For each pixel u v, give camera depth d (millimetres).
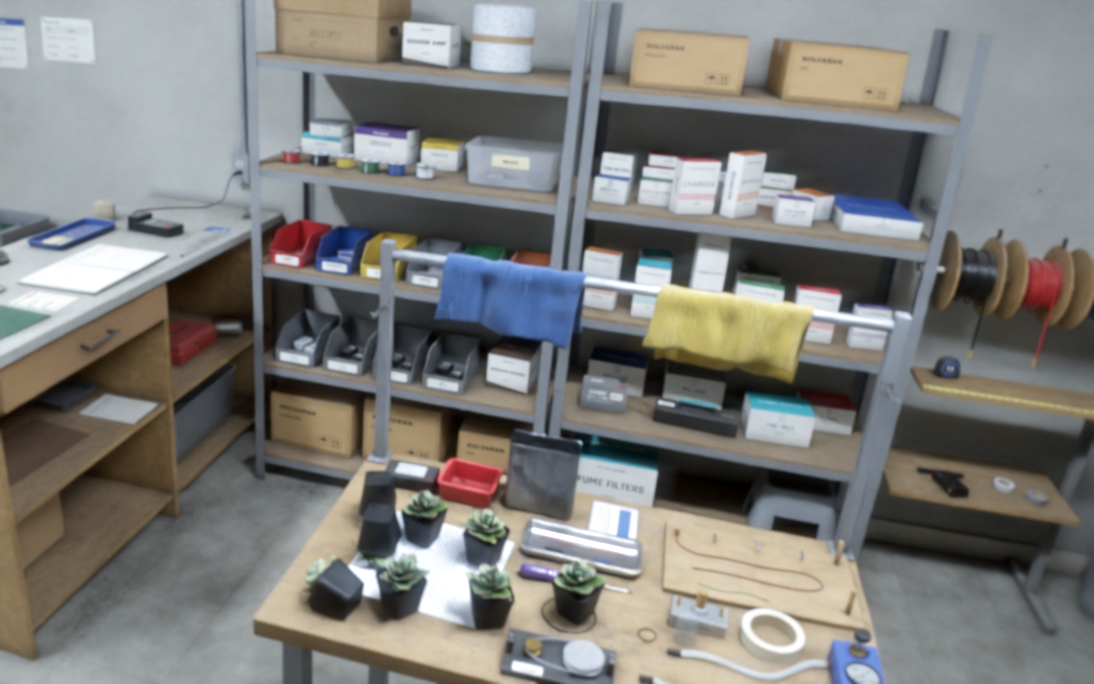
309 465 3088
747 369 1520
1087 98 2426
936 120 2177
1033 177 2535
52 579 2430
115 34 3232
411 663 1258
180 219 3095
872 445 1483
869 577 2828
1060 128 2471
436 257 1601
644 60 2393
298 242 3071
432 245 2945
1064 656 2493
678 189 2451
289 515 2966
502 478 1738
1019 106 2485
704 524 1632
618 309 2682
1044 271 2379
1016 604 2712
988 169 2565
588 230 2970
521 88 2444
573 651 1253
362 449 3188
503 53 2546
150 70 3240
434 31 2560
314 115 3115
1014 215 2585
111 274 2460
